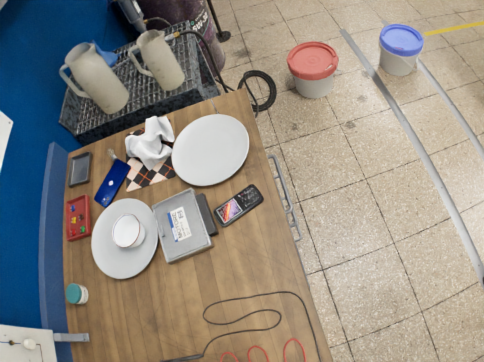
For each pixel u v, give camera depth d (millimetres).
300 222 1568
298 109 1947
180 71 1041
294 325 549
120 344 550
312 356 509
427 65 2007
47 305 540
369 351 1175
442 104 1818
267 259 630
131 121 1005
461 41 2104
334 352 1199
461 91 1851
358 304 1306
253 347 530
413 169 1624
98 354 536
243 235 665
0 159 567
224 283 613
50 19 914
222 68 2244
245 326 558
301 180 1691
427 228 1441
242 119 833
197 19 1779
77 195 782
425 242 1406
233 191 725
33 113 754
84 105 1074
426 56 2054
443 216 1457
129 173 789
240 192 704
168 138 813
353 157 1718
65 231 724
